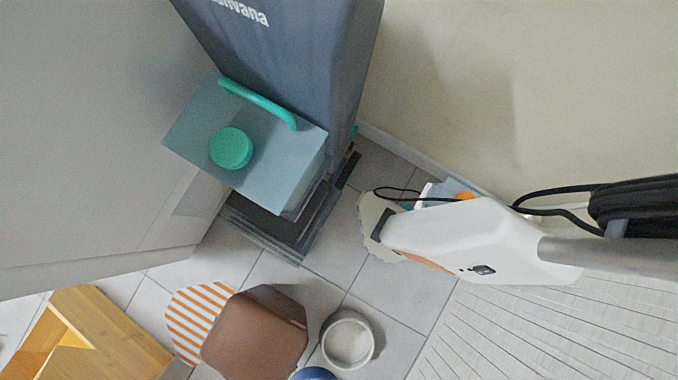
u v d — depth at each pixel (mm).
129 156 401
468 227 298
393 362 832
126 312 830
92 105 301
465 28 360
